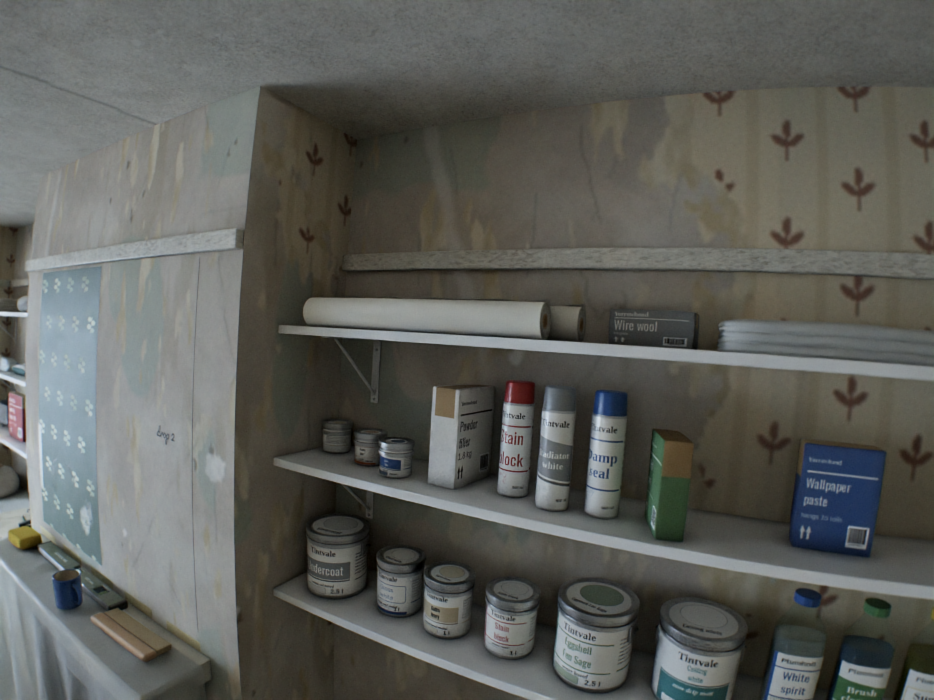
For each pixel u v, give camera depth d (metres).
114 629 1.102
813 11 0.629
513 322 0.860
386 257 1.257
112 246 1.264
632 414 1.008
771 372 0.890
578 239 1.057
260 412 1.106
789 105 0.863
